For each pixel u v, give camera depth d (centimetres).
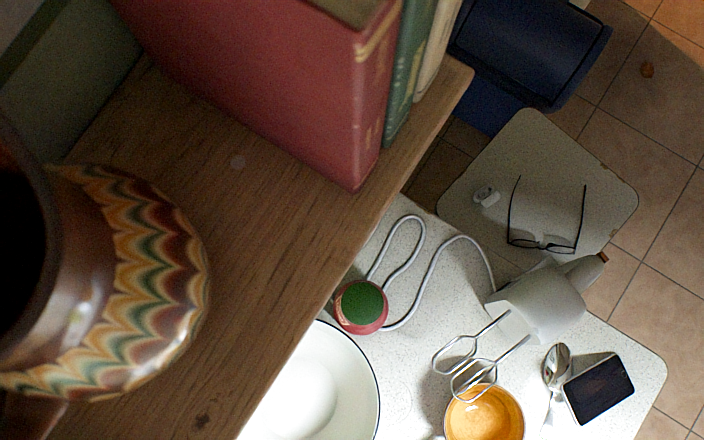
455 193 131.8
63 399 25.8
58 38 32.8
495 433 93.2
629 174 178.3
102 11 34.7
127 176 27.3
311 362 96.6
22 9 29.5
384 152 39.1
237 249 38.2
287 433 94.9
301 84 25.0
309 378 96.2
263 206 38.6
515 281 88.7
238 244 38.2
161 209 27.0
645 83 182.7
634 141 179.9
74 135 39.2
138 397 36.8
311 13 18.4
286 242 38.2
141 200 26.0
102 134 39.4
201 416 36.6
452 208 131.2
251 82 29.1
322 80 23.1
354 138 27.6
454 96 39.7
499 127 168.9
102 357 23.9
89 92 38.0
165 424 36.5
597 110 181.5
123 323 23.8
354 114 24.6
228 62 28.4
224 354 37.2
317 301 37.6
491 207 131.2
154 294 24.9
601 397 91.9
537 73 137.3
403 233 100.0
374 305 77.0
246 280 37.9
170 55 34.0
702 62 183.6
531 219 130.8
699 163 178.8
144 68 40.1
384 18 18.9
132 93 39.8
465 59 142.2
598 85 182.7
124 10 31.1
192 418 36.6
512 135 133.7
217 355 37.2
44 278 17.9
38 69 32.8
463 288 98.6
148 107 39.7
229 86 32.4
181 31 28.4
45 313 18.1
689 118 180.9
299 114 29.2
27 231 31.6
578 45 132.8
